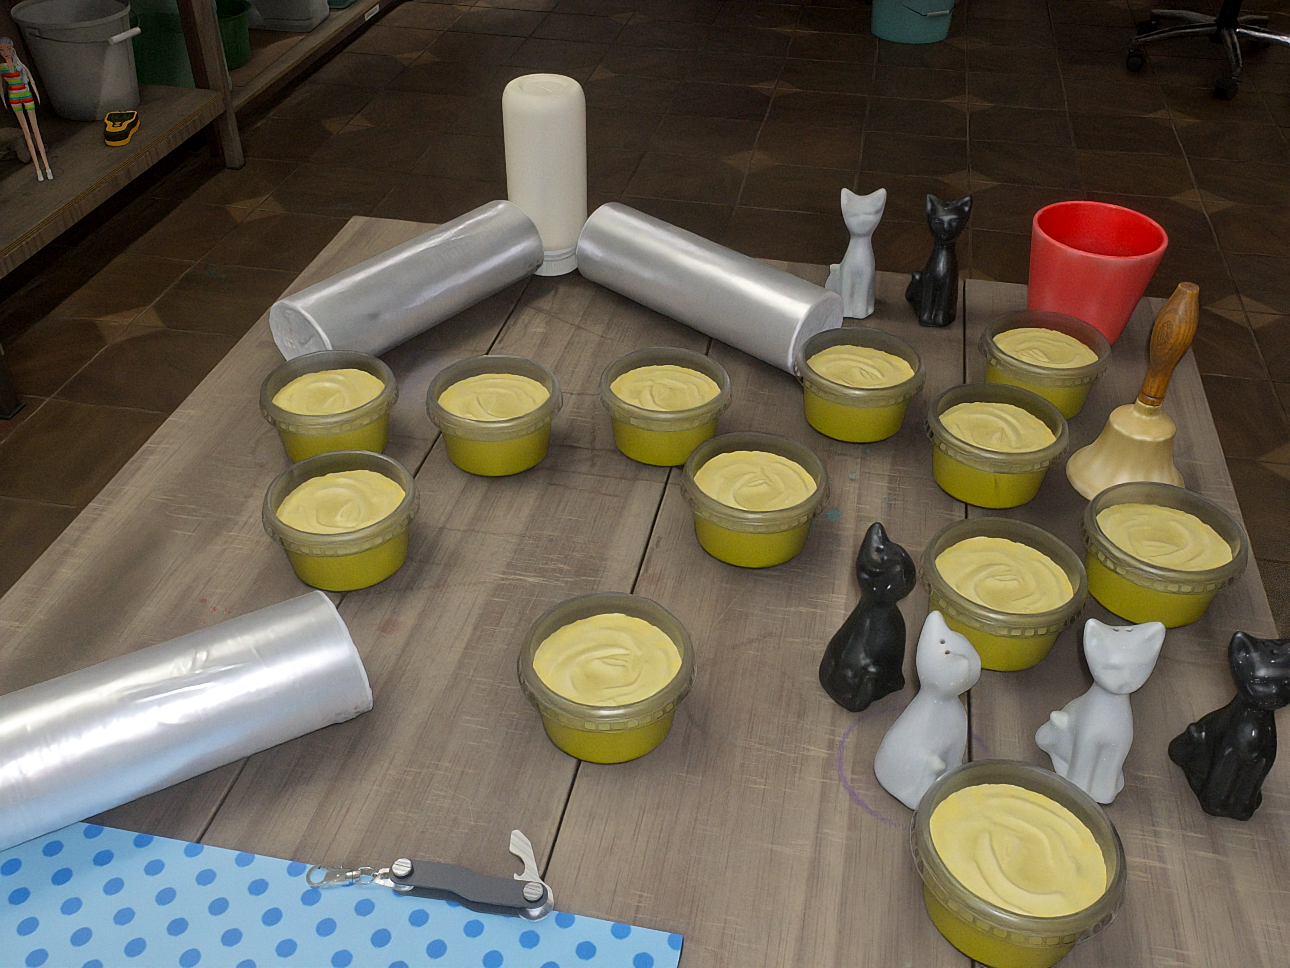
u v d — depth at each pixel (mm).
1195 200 3101
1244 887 620
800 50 4004
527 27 4164
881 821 649
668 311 1039
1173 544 773
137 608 772
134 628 758
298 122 3450
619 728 651
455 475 887
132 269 2738
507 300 1096
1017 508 864
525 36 4088
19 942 586
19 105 2517
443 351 1025
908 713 640
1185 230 2958
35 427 2244
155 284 2683
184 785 662
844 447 921
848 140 3395
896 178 3191
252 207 3003
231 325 2547
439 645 749
